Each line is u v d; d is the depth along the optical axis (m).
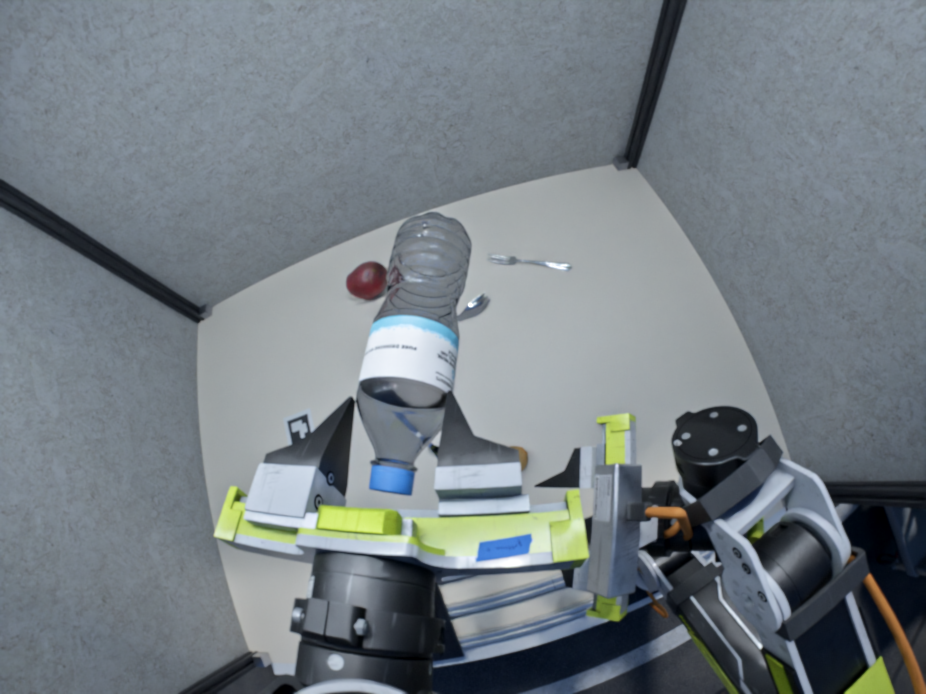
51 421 0.304
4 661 0.142
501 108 0.550
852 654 0.099
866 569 0.104
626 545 0.188
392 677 0.087
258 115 0.405
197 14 0.230
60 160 0.275
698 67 0.398
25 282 0.290
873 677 0.089
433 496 0.579
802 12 0.198
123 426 0.449
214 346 0.736
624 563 0.184
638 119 0.613
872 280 0.266
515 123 0.592
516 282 0.684
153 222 0.473
